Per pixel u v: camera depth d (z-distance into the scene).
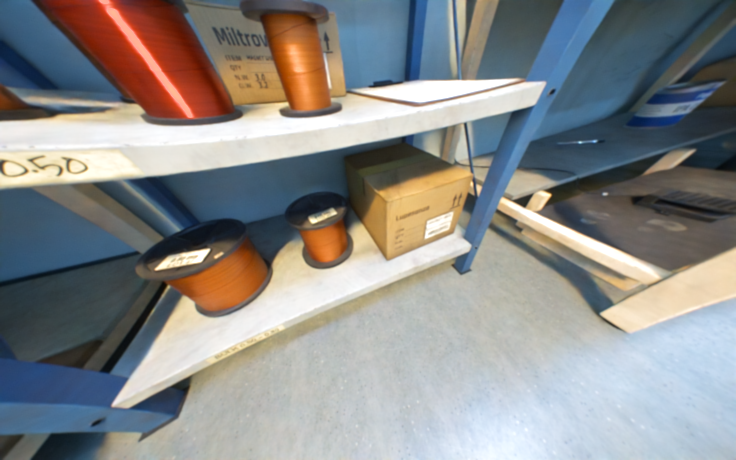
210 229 0.440
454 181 0.453
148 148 0.192
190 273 0.356
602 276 0.615
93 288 0.563
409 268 0.508
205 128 0.238
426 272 0.655
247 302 0.456
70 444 0.453
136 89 0.230
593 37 0.872
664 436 0.408
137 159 0.194
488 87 0.330
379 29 0.569
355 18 0.539
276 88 0.390
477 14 0.599
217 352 0.395
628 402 0.432
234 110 0.286
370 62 0.600
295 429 0.408
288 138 0.224
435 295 0.590
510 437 0.390
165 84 0.228
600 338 0.505
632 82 1.117
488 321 0.528
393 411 0.412
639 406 0.430
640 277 0.458
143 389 0.372
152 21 0.213
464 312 0.548
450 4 0.608
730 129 0.877
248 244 0.447
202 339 0.415
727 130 0.875
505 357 0.471
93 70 0.460
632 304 0.479
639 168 1.081
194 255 0.380
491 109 0.311
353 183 0.610
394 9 0.562
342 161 0.739
